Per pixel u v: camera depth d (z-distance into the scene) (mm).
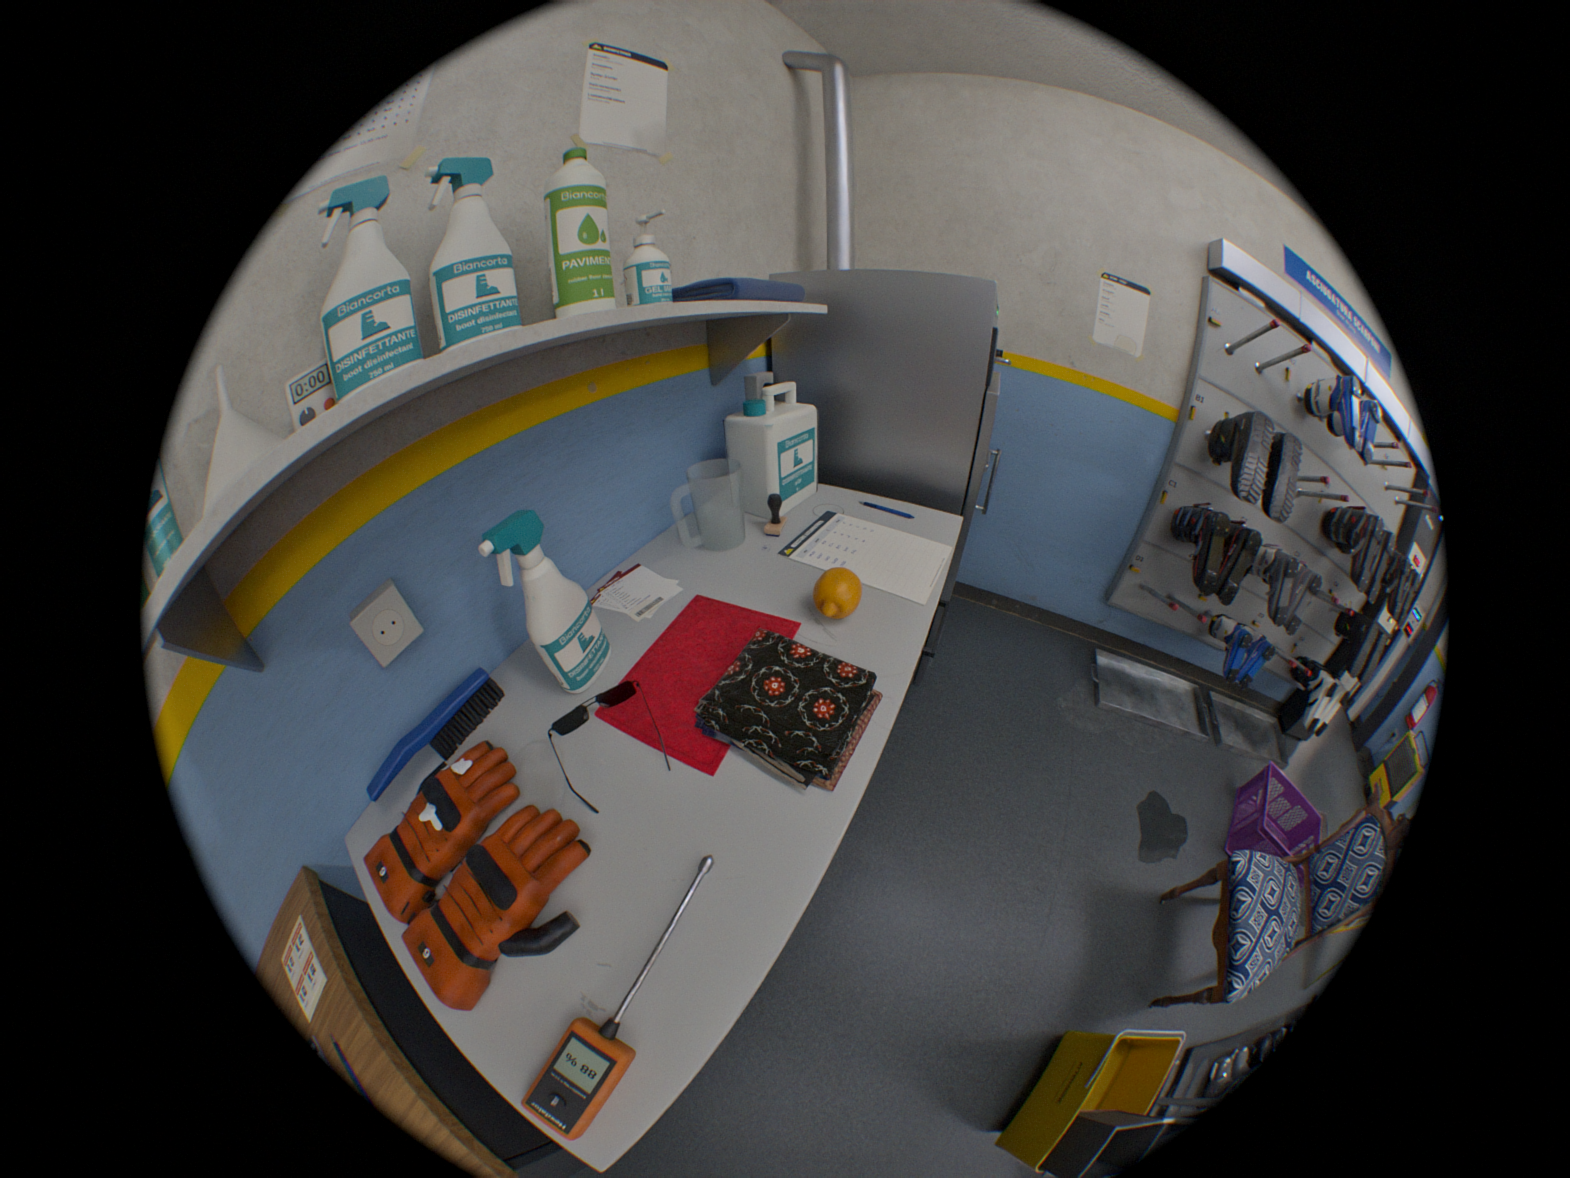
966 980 707
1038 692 1489
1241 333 481
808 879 325
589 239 287
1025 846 1008
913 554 734
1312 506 556
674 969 249
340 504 238
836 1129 356
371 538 293
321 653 241
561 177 204
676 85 240
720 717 435
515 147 166
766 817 377
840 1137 329
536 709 474
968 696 1505
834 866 1035
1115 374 971
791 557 731
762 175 579
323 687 244
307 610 216
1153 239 520
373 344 151
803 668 487
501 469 451
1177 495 1026
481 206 159
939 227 939
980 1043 531
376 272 109
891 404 859
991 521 1642
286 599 183
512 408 428
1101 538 1388
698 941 273
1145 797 1029
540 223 298
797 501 892
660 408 697
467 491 412
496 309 253
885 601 637
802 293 613
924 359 750
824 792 398
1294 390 411
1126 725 1295
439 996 126
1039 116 371
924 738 1373
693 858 340
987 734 1361
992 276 987
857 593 574
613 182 339
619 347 549
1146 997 437
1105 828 985
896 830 1114
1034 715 1403
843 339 803
